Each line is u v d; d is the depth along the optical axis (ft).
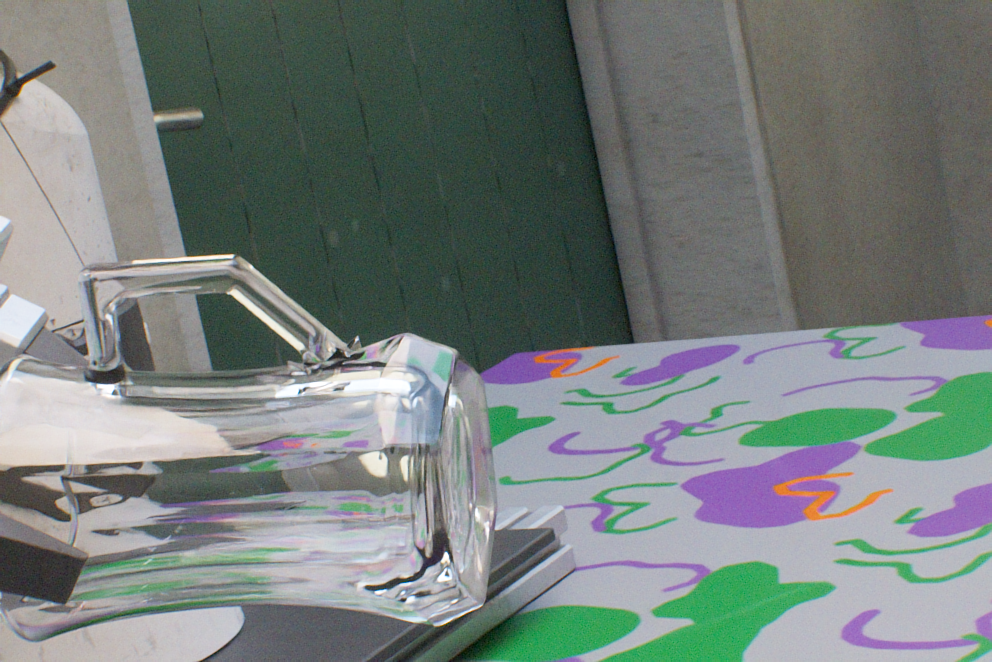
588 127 9.000
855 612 3.715
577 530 4.364
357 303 7.856
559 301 8.776
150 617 3.637
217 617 3.729
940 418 4.569
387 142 8.035
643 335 9.114
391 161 8.046
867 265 9.409
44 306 3.566
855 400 4.793
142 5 7.148
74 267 3.597
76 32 6.088
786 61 8.998
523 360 5.638
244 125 7.474
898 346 5.107
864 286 9.377
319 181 7.743
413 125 8.153
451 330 8.249
